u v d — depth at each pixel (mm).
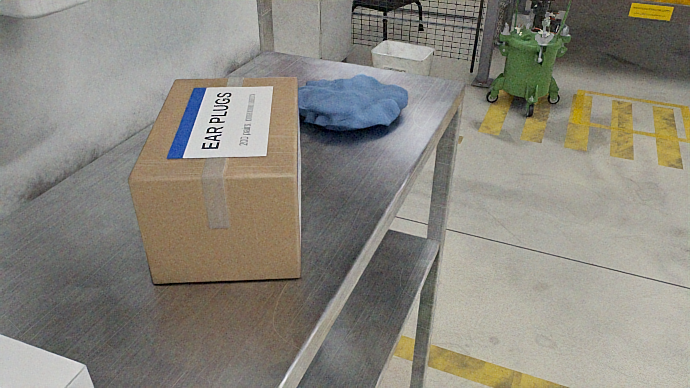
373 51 3107
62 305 471
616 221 2131
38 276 501
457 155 2537
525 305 1757
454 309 1739
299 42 2961
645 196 2275
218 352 432
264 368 419
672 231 2082
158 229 460
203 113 526
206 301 477
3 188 579
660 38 3940
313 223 570
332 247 539
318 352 811
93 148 682
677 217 2156
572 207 2205
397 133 735
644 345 1627
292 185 446
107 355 428
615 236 2053
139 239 546
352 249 536
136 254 527
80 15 621
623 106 2992
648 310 1744
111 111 697
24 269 508
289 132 498
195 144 476
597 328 1680
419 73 3030
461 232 2064
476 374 1536
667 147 2620
